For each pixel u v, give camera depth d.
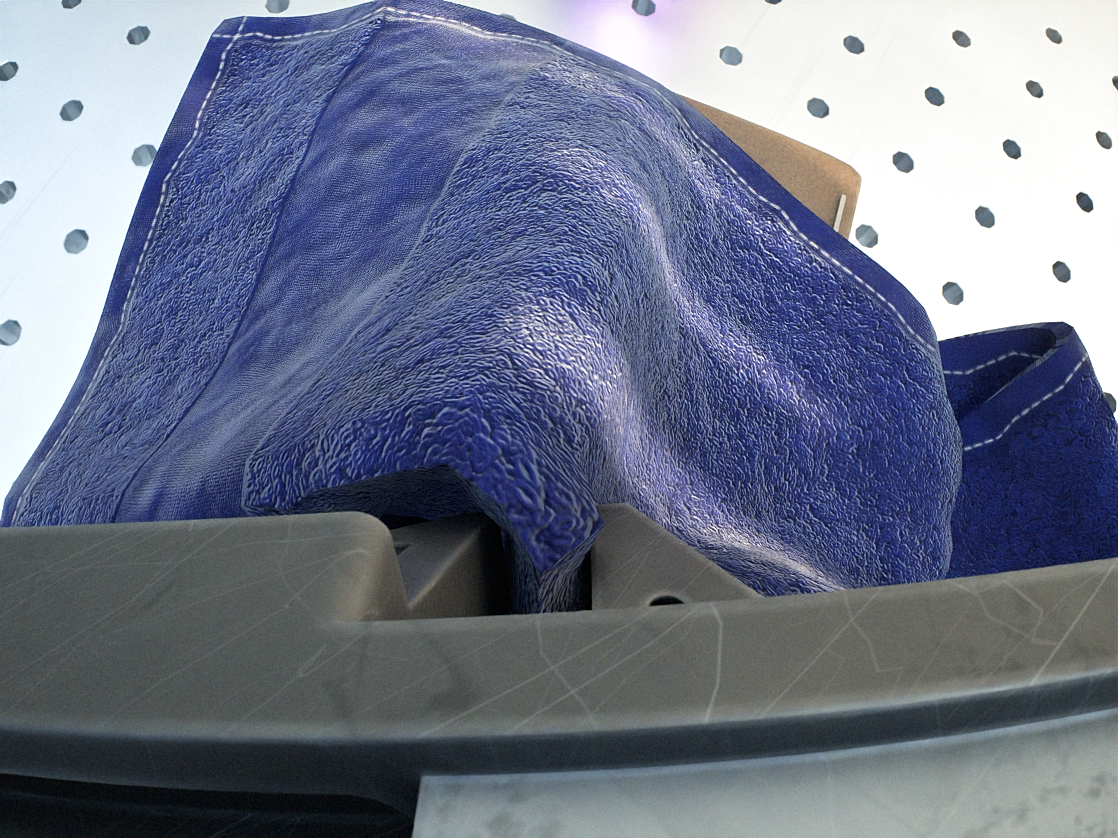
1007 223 0.206
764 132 0.184
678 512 0.127
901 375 0.164
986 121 0.213
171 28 0.193
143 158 0.190
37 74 0.187
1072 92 0.221
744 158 0.175
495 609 0.085
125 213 0.181
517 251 0.111
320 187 0.152
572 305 0.102
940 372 0.168
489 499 0.080
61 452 0.151
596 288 0.107
